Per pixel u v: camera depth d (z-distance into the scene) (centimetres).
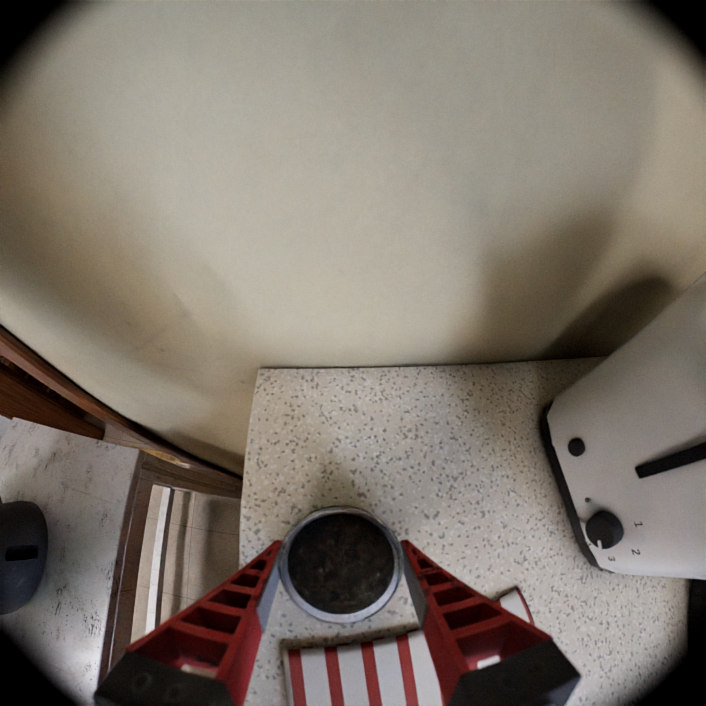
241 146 6.6
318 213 9.4
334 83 5.2
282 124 6.2
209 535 66.9
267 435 14.7
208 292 12.0
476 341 17.9
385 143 7.1
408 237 10.6
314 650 6.4
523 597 8.0
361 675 5.6
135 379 18.8
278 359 17.7
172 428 31.3
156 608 36.7
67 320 11.3
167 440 37.9
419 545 10.9
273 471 13.2
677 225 7.8
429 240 10.8
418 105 5.9
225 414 26.2
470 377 19.2
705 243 8.2
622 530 6.6
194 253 9.9
